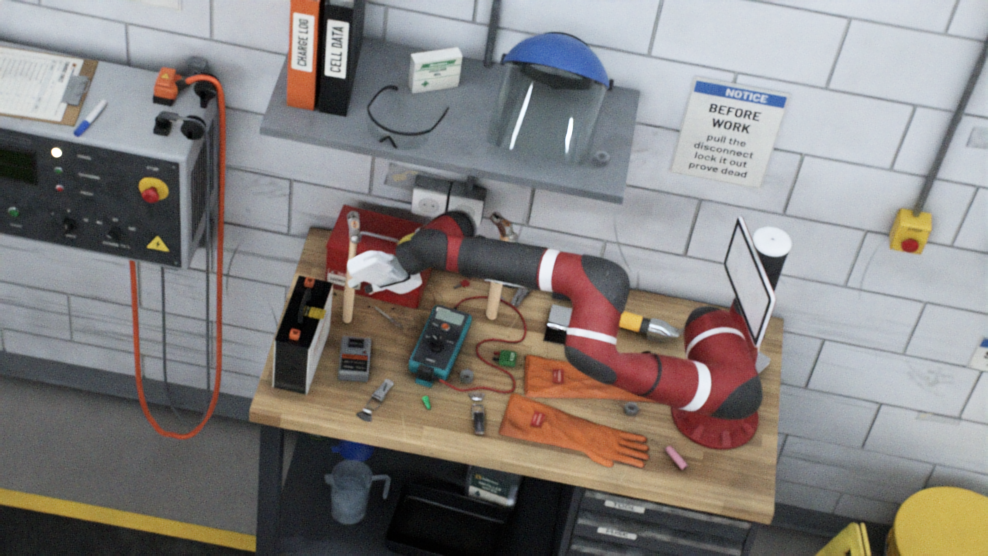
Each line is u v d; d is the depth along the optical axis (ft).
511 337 14.188
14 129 13.173
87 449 16.432
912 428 15.453
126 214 13.622
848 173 13.488
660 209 14.060
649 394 12.157
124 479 16.249
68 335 16.382
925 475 15.874
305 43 12.210
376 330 14.078
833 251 14.092
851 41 12.609
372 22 13.167
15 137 13.215
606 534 13.900
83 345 16.454
